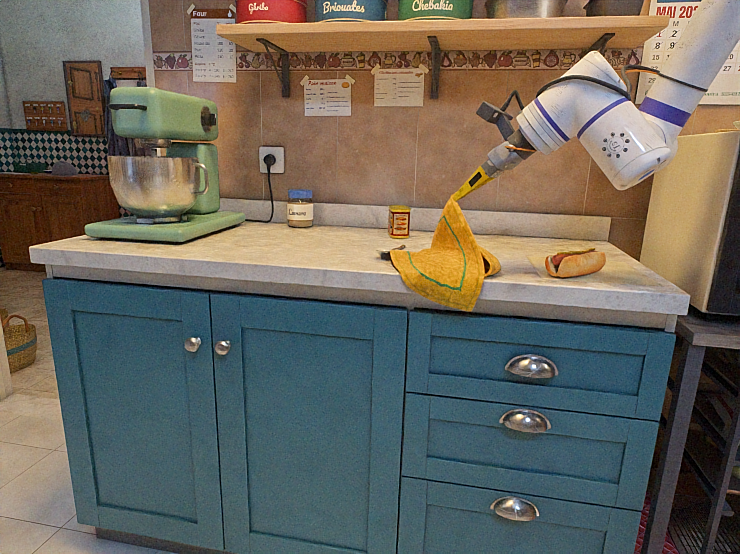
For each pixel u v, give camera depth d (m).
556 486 1.057
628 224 1.438
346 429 1.133
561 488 1.056
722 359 1.191
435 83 1.414
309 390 1.127
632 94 1.356
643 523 1.305
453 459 1.098
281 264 1.038
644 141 0.811
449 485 1.107
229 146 1.618
